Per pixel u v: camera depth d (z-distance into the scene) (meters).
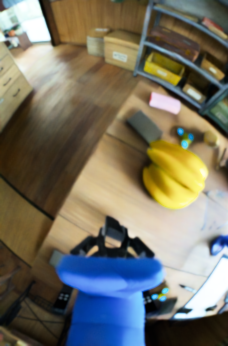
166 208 0.322
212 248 0.291
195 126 0.357
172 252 0.304
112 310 0.067
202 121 0.361
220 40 0.301
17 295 0.788
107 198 0.326
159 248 0.307
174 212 0.321
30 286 0.813
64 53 1.293
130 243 0.211
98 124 1.118
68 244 0.308
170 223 0.317
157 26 0.609
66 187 1.044
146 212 0.321
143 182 0.331
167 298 0.276
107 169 0.335
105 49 1.039
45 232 0.985
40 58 1.292
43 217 1.003
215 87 0.967
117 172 0.335
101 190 0.328
